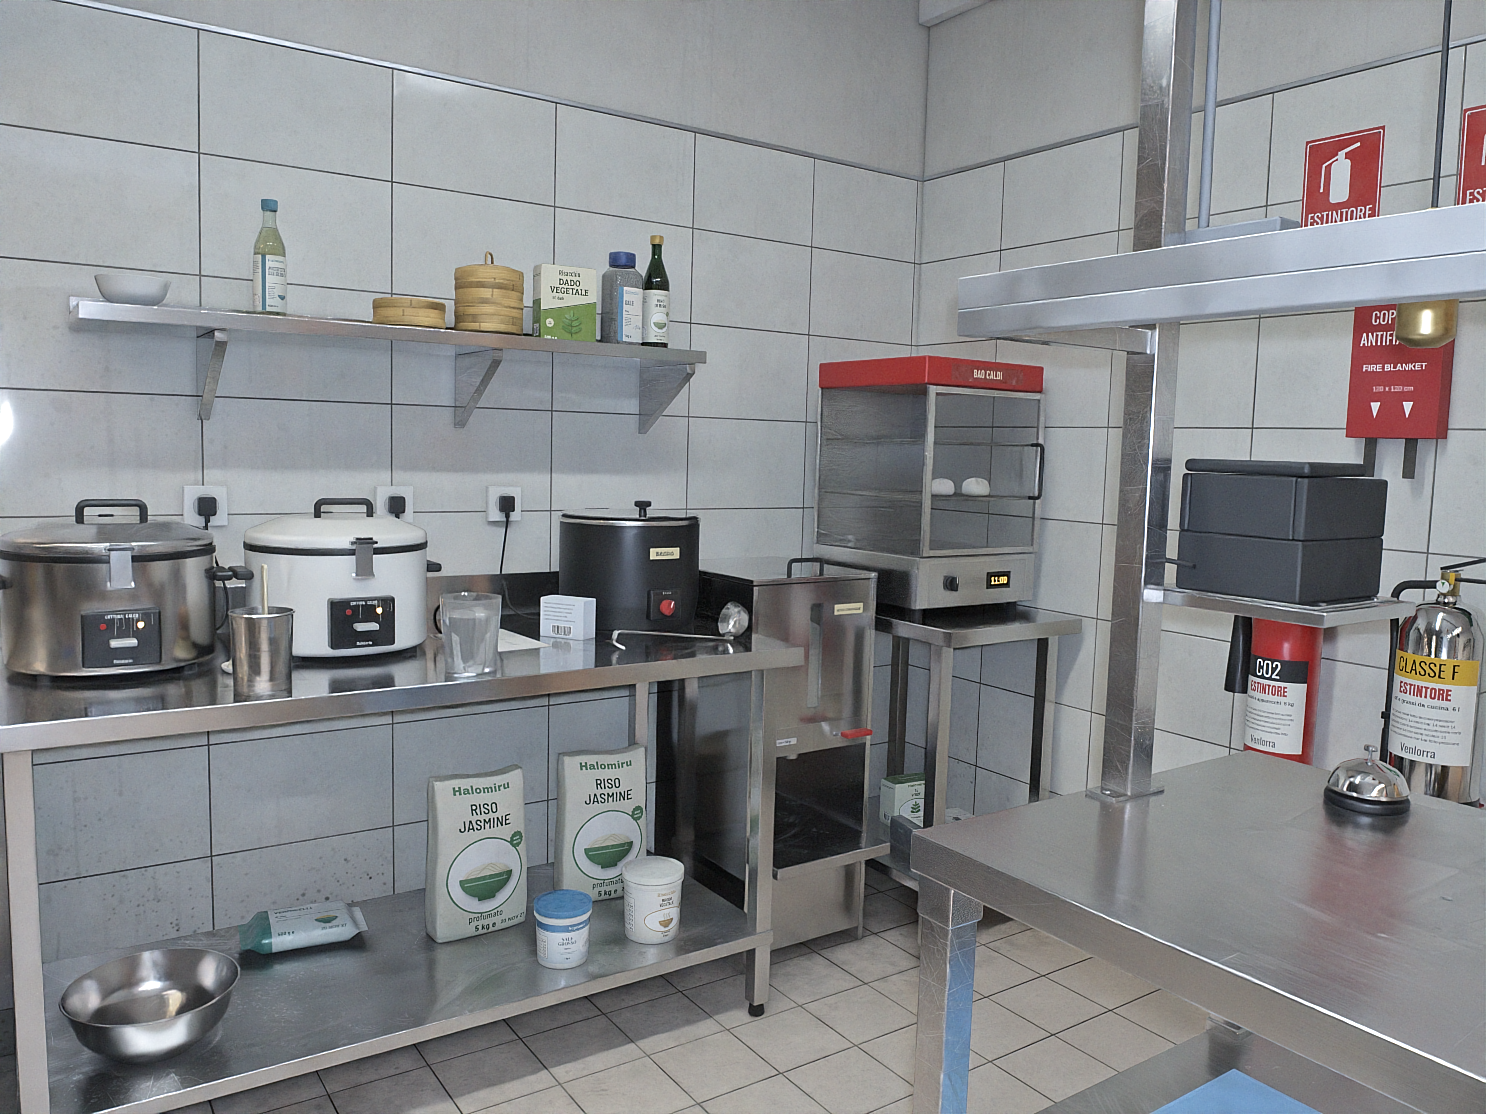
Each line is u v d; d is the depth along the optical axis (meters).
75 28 2.101
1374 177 2.257
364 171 2.434
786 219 3.088
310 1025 1.991
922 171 3.361
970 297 1.030
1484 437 2.106
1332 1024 0.742
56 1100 1.733
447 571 2.630
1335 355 2.341
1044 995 2.589
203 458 2.307
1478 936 0.869
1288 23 2.401
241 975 2.166
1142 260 0.874
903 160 3.314
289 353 2.382
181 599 1.907
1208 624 2.612
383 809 2.595
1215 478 1.162
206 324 2.024
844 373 2.945
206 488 2.296
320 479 2.444
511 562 2.720
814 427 3.214
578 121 2.709
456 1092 2.136
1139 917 0.895
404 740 2.609
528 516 2.734
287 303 2.370
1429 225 0.697
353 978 2.172
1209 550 1.171
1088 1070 2.273
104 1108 1.718
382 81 2.437
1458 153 2.126
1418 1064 0.696
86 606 1.806
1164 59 1.139
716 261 2.972
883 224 3.288
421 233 2.519
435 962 2.251
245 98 2.284
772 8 3.001
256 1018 2.008
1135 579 1.191
